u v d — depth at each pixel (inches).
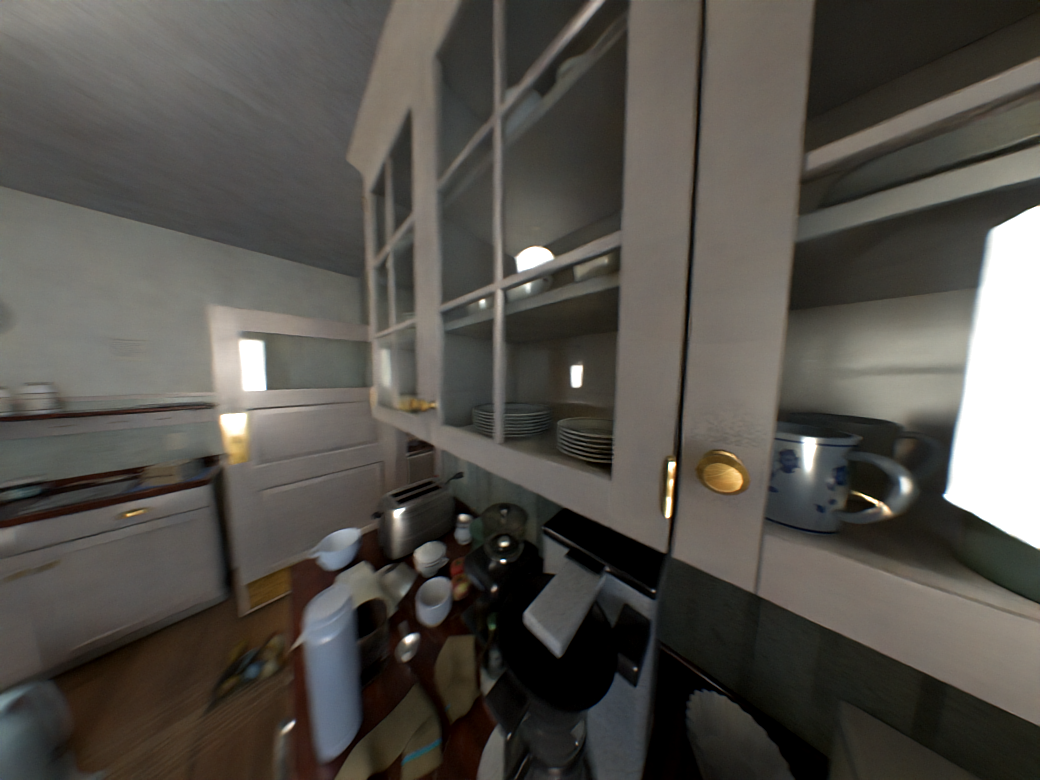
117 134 33.66
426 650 20.34
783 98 5.71
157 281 55.80
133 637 48.92
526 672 12.44
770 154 5.94
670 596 19.16
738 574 6.88
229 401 51.00
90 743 35.06
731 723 14.62
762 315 6.24
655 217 7.89
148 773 32.52
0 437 43.69
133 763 33.34
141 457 55.74
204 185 43.29
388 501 31.83
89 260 49.39
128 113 30.93
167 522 49.65
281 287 72.08
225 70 26.65
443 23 16.34
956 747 10.65
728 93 6.41
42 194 44.79
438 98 18.05
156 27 23.13
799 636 14.12
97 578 44.14
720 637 16.91
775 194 5.93
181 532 51.30
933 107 4.45
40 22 22.59
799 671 14.17
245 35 23.84
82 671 43.71
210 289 61.88
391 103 23.60
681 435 8.43
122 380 53.24
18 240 44.04
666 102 7.44
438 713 16.44
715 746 14.35
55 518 40.71
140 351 54.71
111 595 45.33
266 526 56.74
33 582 39.56
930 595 4.71
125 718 37.78
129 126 32.59
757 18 5.92
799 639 14.12
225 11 22.18
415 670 18.91
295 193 45.60
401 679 18.32
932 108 4.45
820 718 13.70
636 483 8.86
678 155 7.32
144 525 47.55
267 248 65.73
